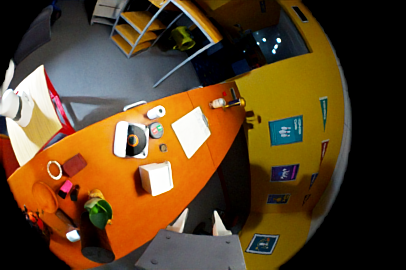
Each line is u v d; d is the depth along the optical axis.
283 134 1.237
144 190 0.402
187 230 1.691
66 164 0.201
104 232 0.171
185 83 1.821
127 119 0.414
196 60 2.257
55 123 0.313
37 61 0.316
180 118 0.599
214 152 0.777
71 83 0.714
